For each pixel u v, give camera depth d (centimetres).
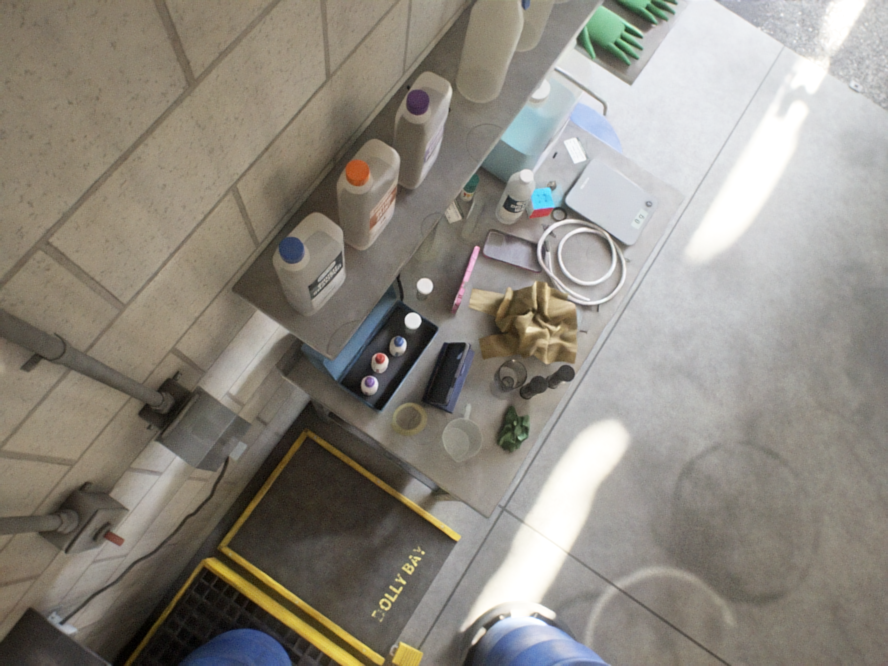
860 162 294.1
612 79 289.4
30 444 75.0
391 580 222.8
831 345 267.8
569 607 228.0
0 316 51.6
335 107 94.3
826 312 271.6
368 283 103.4
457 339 157.0
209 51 60.3
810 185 287.5
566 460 241.6
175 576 209.4
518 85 116.7
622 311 260.3
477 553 229.0
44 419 74.4
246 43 64.8
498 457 150.7
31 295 58.9
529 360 157.8
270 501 224.8
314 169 101.7
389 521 227.9
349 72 91.2
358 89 97.9
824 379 263.4
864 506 251.2
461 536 229.8
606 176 172.0
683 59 297.1
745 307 267.6
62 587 116.2
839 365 265.9
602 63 154.8
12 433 70.2
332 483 228.9
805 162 290.4
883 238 284.8
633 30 156.0
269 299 100.7
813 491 250.3
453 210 165.8
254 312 118.1
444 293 159.7
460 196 167.2
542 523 234.5
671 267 268.2
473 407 153.1
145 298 78.3
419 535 227.9
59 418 77.4
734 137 289.2
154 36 52.8
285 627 204.7
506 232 164.7
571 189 169.9
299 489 227.0
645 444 247.0
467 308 159.4
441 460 148.9
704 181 281.2
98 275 66.4
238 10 60.5
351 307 102.0
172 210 71.5
